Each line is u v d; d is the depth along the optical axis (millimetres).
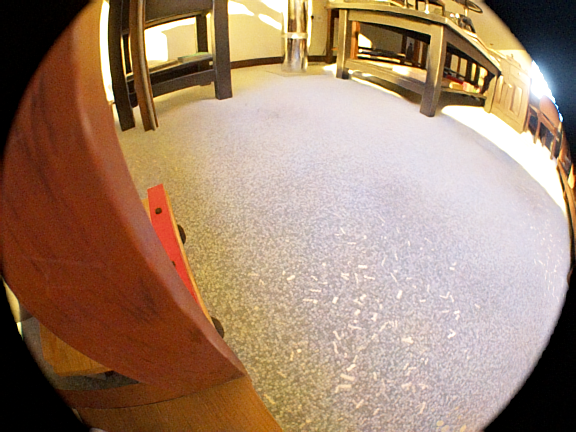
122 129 846
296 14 1174
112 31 510
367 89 1260
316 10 1627
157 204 318
